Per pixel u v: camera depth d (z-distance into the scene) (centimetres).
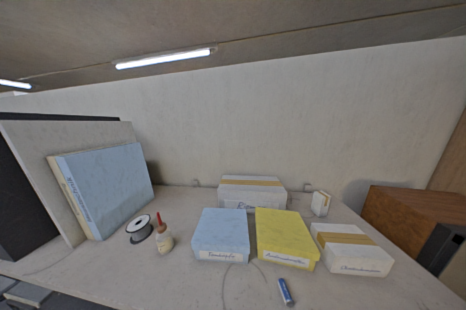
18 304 29.6
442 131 29.5
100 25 77.6
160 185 48.0
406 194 27.3
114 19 73.9
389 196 27.4
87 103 44.6
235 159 41.2
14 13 66.3
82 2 62.9
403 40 107.6
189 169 45.5
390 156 33.1
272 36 95.9
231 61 132.2
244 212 25.5
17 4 61.7
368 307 14.6
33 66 121.1
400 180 34.4
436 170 32.0
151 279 18.5
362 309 14.4
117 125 32.6
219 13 73.6
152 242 24.4
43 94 46.8
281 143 37.0
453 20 85.9
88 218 23.5
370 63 28.2
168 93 38.4
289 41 102.9
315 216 28.9
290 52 119.8
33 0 60.4
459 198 25.0
